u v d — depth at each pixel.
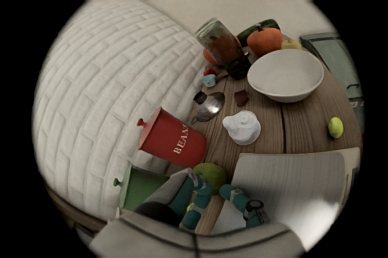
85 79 0.140
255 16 0.251
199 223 0.127
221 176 0.136
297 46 0.089
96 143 0.178
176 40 0.422
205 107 0.299
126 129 0.257
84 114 0.150
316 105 0.077
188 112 0.438
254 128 0.148
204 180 0.095
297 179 0.057
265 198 0.075
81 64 0.110
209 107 0.292
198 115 0.328
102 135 0.196
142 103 0.301
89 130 0.163
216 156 0.207
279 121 0.134
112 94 0.224
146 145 0.161
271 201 0.067
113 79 0.224
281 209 0.050
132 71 0.272
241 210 0.059
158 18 0.327
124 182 0.124
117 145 0.230
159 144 0.170
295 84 0.119
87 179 0.123
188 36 0.494
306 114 0.093
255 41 0.192
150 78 0.324
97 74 0.175
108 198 0.157
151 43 0.319
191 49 0.498
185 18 0.396
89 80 0.154
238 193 0.083
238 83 0.284
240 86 0.269
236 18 0.318
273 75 0.168
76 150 0.116
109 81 0.214
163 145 0.175
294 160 0.072
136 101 0.286
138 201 0.114
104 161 0.187
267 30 0.143
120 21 0.174
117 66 0.227
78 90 0.125
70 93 0.098
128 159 0.249
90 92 0.163
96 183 0.144
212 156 0.215
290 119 0.117
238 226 0.070
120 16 0.157
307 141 0.079
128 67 0.259
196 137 0.232
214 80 0.381
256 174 0.103
